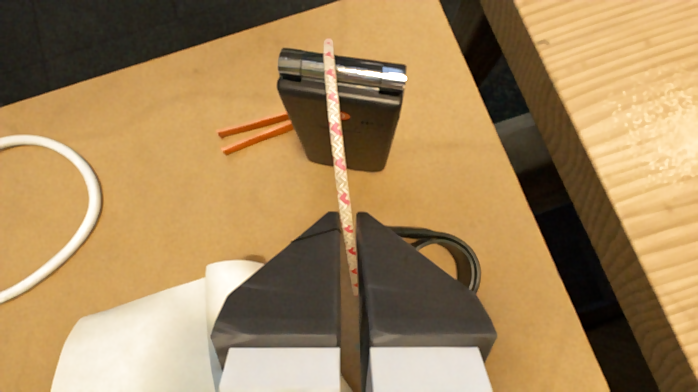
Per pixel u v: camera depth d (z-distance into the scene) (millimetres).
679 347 211
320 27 253
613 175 228
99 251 228
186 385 197
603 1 250
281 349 72
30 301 224
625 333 747
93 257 228
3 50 1283
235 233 228
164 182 236
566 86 240
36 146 243
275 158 236
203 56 252
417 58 247
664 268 216
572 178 254
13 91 1252
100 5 1305
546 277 217
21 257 229
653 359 235
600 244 248
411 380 67
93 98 248
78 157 235
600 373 207
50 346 219
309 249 101
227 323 72
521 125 936
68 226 232
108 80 250
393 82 133
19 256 229
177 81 249
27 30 1295
